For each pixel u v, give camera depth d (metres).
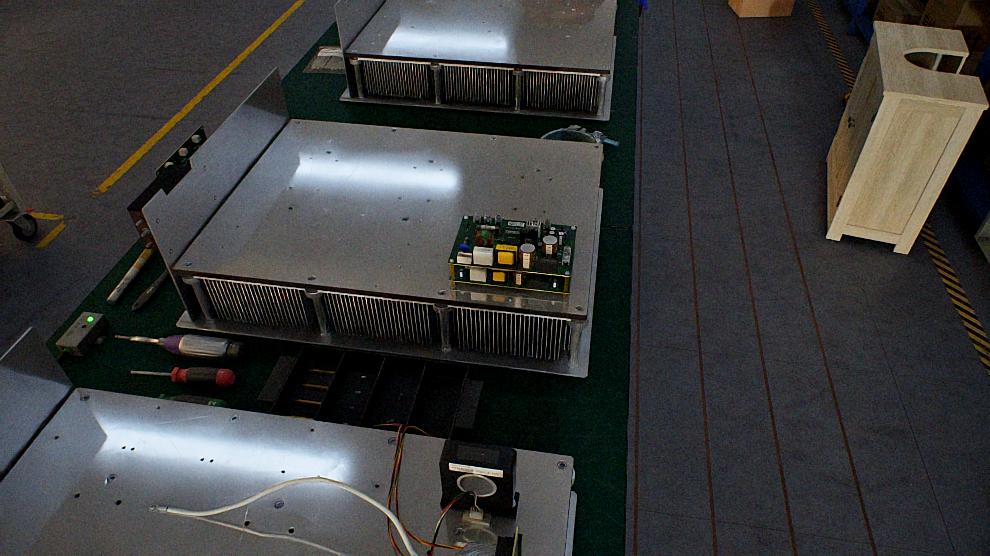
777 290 2.276
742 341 2.103
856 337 2.113
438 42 1.574
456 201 1.098
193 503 0.699
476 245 0.947
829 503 1.691
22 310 2.225
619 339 1.036
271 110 1.230
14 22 4.092
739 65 3.585
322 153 1.211
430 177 1.151
